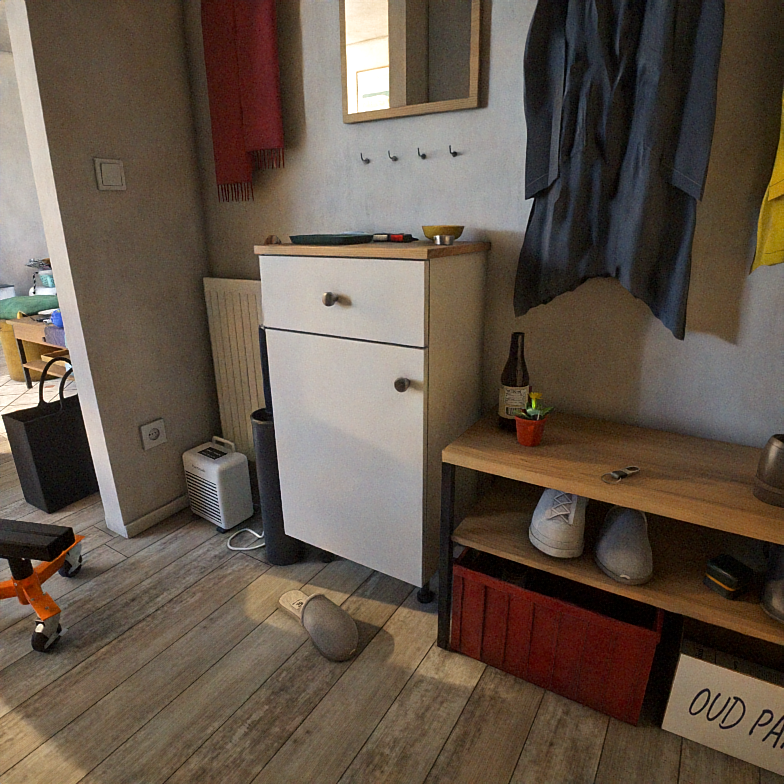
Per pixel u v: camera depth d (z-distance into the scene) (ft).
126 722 3.187
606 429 3.544
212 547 4.983
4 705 3.271
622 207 3.011
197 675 3.549
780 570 2.680
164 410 5.287
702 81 2.634
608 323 3.536
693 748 2.973
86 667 3.595
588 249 3.216
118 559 4.796
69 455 5.653
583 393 3.768
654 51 2.661
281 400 3.999
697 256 3.141
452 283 3.389
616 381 3.619
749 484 2.780
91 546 4.987
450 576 3.582
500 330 3.968
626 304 3.440
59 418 5.496
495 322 3.971
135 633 3.917
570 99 2.942
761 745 2.794
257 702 3.346
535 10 2.911
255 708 3.303
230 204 5.065
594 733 3.099
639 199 2.881
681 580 2.969
